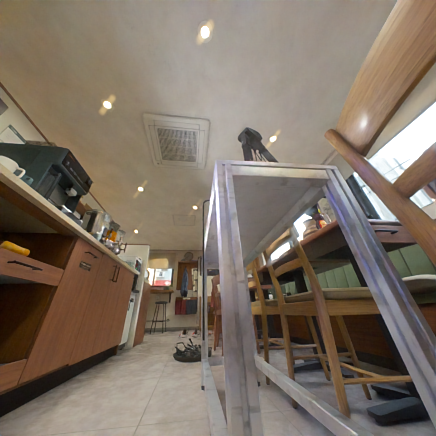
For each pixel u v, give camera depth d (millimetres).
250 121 1826
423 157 267
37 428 659
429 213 1291
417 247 1261
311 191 527
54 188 1027
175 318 4477
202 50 1322
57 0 1095
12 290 927
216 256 1173
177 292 4805
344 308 647
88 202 2162
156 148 2058
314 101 1668
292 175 445
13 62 1354
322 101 1670
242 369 237
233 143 2058
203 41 1275
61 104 1630
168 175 2504
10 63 1359
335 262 1329
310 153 2221
